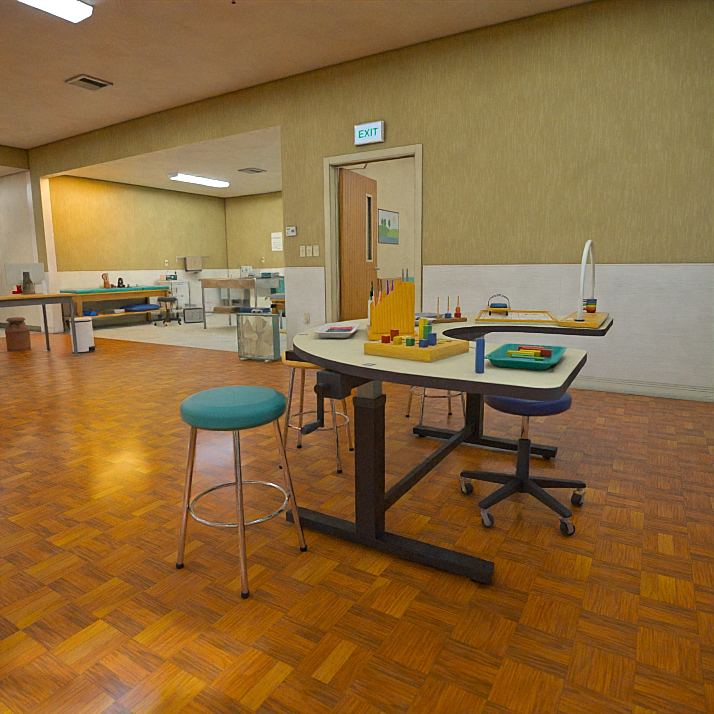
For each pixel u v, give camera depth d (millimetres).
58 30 4021
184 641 1356
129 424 3310
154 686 1203
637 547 1783
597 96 3767
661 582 1578
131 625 1418
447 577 1635
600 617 1427
